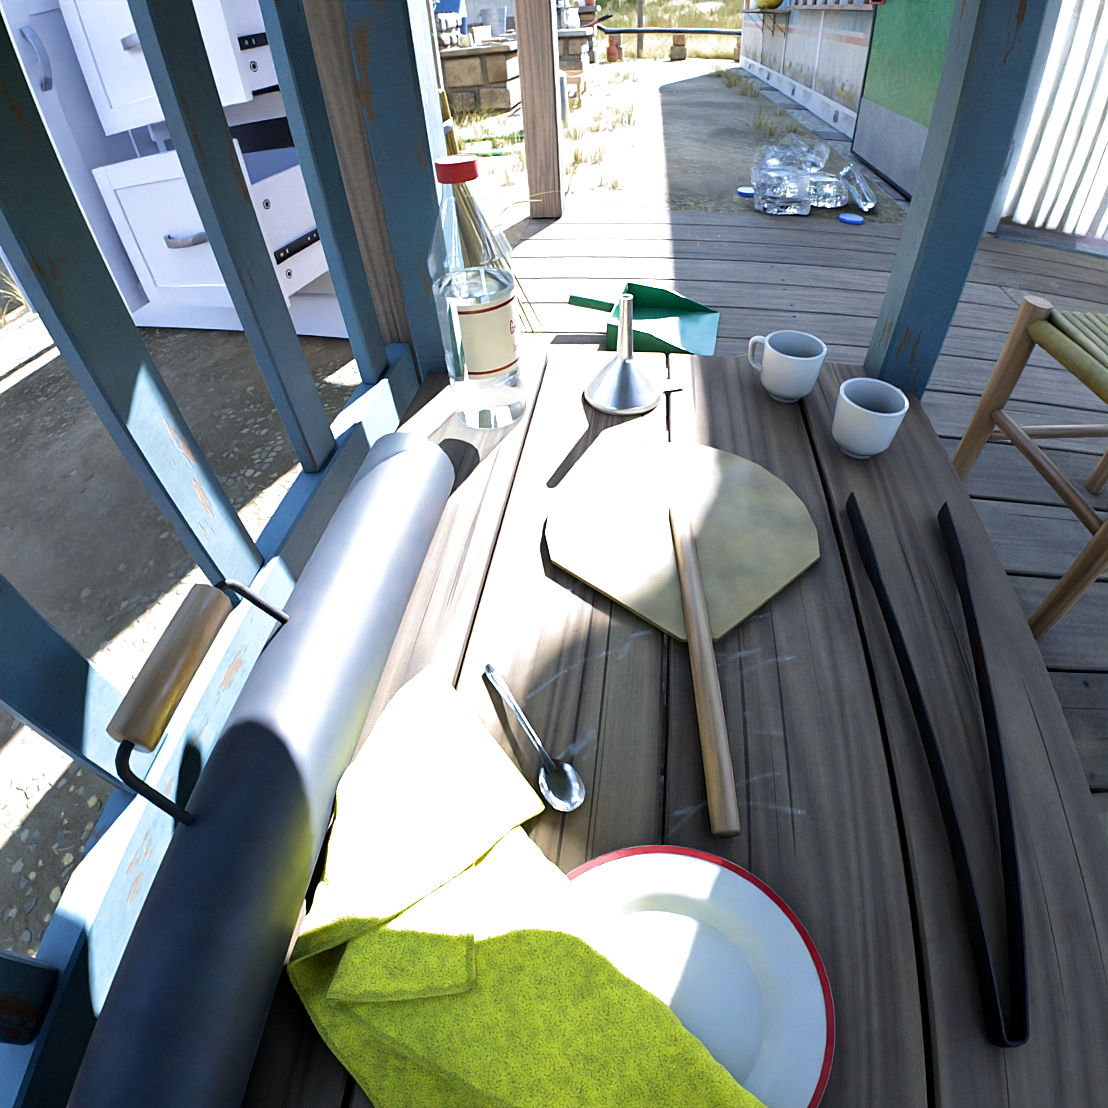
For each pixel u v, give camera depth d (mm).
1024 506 738
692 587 388
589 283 1307
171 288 1035
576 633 387
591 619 394
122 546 811
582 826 302
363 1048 227
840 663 356
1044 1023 207
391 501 389
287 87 422
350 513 379
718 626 374
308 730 284
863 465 484
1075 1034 200
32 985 240
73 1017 257
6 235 223
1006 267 1358
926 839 278
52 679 272
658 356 626
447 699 343
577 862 289
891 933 250
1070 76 1260
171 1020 189
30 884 478
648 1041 219
